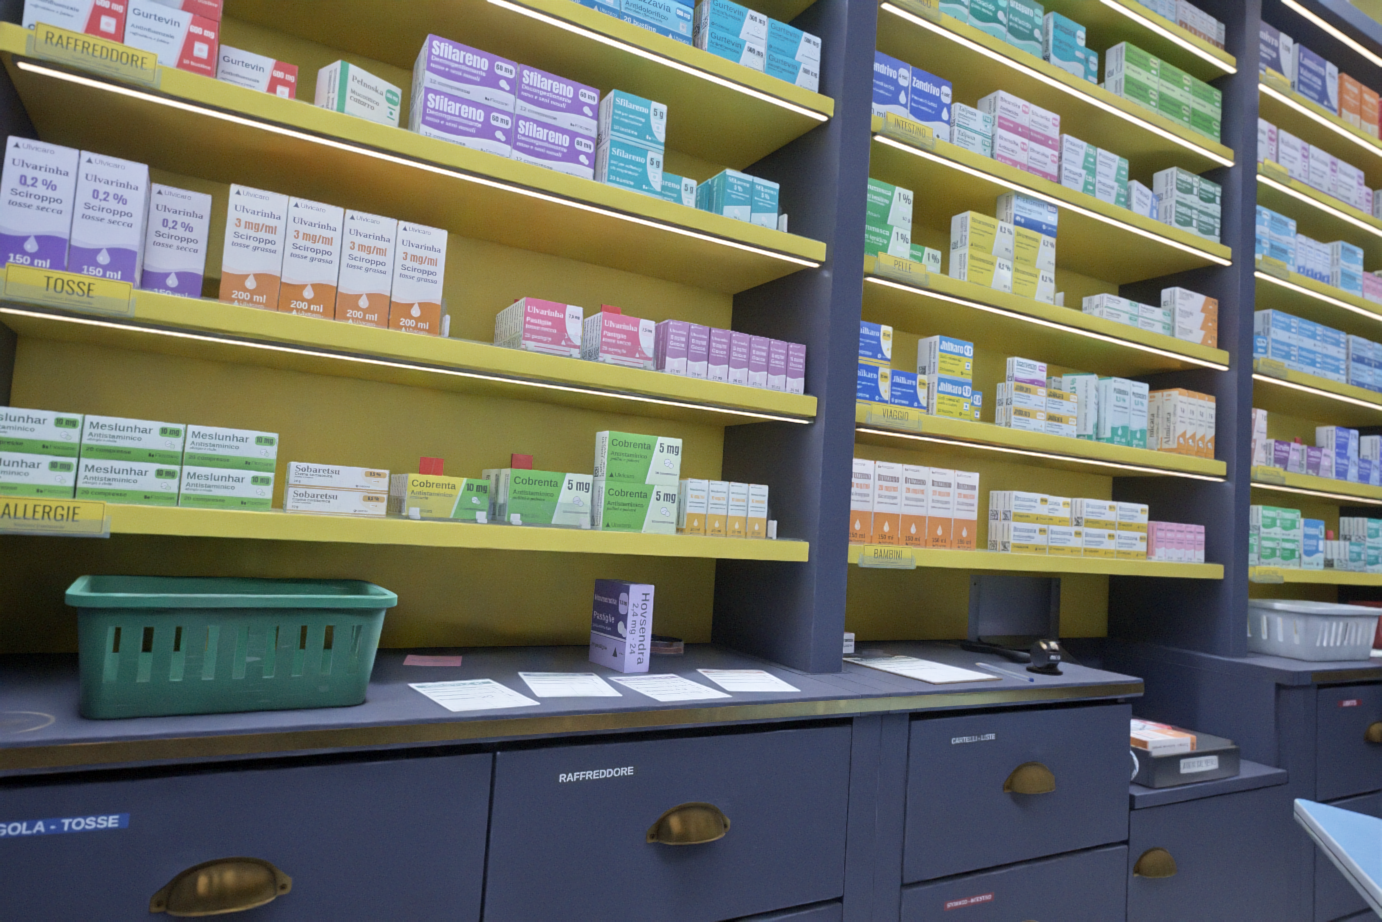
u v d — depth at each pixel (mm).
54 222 900
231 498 974
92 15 922
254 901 803
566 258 1457
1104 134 1876
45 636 1095
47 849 748
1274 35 2110
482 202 1213
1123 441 1773
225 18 1214
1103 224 1784
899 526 1469
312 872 851
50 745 741
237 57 1038
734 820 1092
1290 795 1741
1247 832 1658
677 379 1240
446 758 918
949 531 1523
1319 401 2309
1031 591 1999
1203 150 1892
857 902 1188
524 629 1403
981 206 1731
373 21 1205
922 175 1600
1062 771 1400
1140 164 2011
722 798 1084
